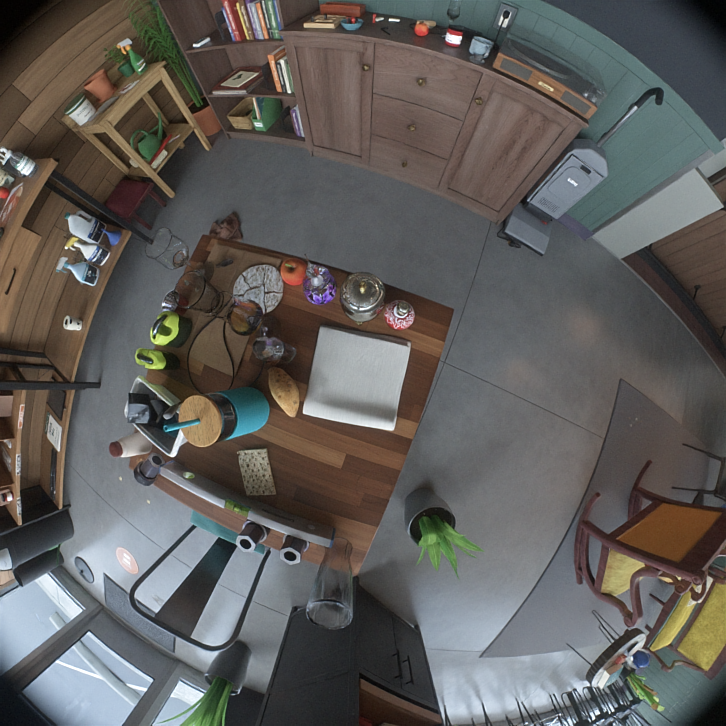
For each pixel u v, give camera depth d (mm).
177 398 502
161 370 512
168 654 995
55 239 819
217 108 1104
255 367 522
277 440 511
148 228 1276
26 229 452
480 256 1358
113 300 1256
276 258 540
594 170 793
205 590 520
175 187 1341
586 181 840
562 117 565
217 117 1161
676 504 833
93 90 481
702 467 1301
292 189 1356
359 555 493
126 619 1003
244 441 508
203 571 582
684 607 753
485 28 506
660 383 1353
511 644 1122
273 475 504
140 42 522
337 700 444
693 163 465
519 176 954
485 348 1311
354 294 435
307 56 660
